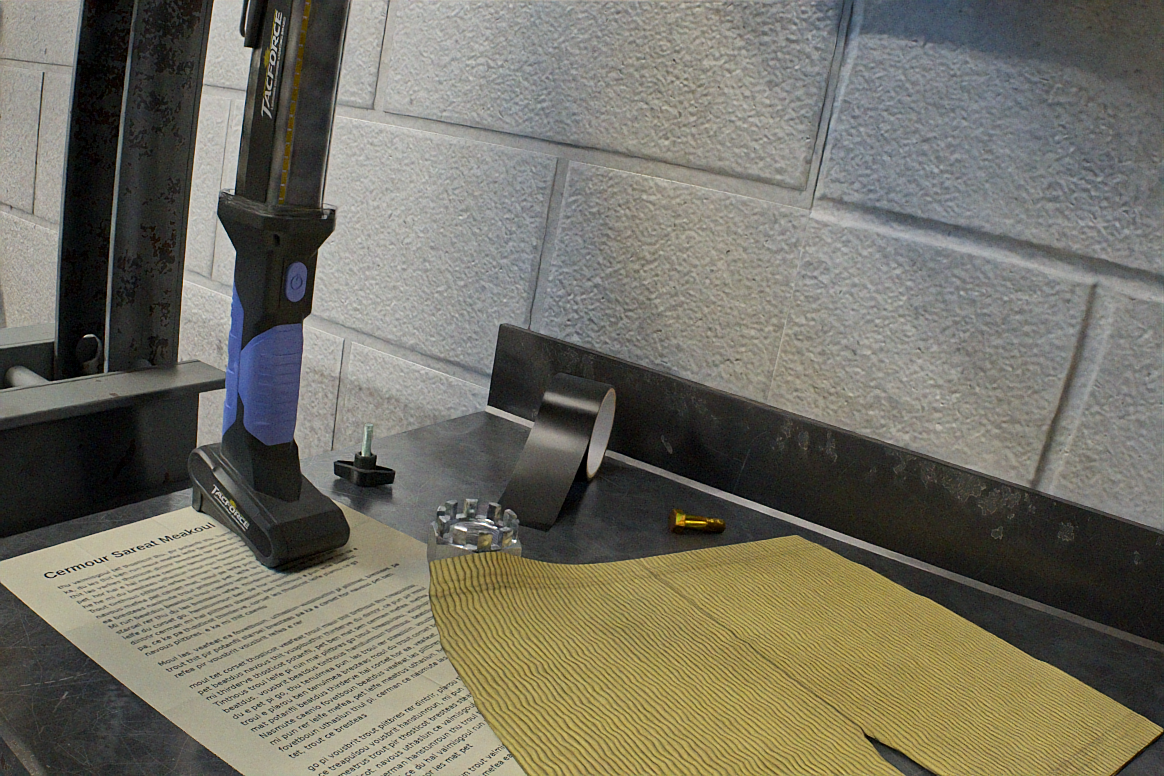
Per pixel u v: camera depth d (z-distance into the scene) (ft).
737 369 2.314
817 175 2.162
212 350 3.309
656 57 2.301
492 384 2.638
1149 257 1.807
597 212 2.448
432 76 2.649
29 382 2.021
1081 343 1.910
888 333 2.113
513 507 2.027
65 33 3.589
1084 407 1.919
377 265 2.849
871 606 1.848
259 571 1.587
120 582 1.453
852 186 2.109
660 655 1.547
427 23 2.632
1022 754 1.399
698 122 2.273
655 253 2.381
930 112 1.995
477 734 1.279
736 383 2.320
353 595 1.576
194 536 1.655
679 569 1.875
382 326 2.873
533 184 2.532
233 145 3.109
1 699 1.109
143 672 1.247
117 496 2.120
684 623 1.667
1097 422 1.909
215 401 3.341
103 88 2.052
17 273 4.009
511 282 2.612
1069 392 1.940
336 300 2.956
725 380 2.334
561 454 2.128
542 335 2.553
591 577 1.773
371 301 2.881
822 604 1.825
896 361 2.114
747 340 2.291
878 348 2.130
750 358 2.293
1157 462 1.853
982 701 1.546
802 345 2.222
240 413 1.641
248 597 1.500
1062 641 1.834
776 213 2.210
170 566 1.538
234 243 1.595
